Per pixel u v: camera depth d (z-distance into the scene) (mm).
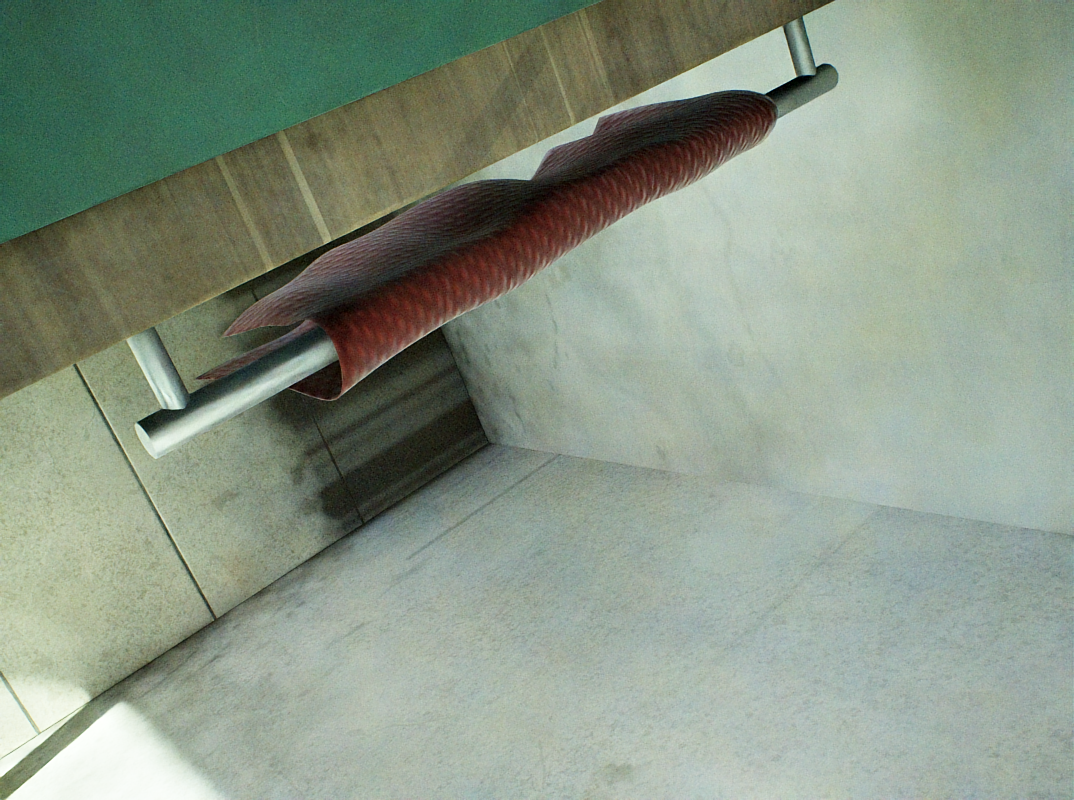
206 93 257
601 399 1099
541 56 320
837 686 688
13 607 1023
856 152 720
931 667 672
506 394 1243
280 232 276
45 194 238
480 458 1296
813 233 783
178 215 260
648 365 1011
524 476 1195
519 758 739
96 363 1051
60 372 1032
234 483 1144
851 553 820
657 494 1033
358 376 404
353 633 999
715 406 966
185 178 260
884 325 775
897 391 797
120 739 975
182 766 892
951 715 628
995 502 779
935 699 645
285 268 1160
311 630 1036
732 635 779
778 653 741
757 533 898
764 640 760
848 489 889
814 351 840
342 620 1032
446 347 1289
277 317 444
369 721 851
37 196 237
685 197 863
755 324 875
